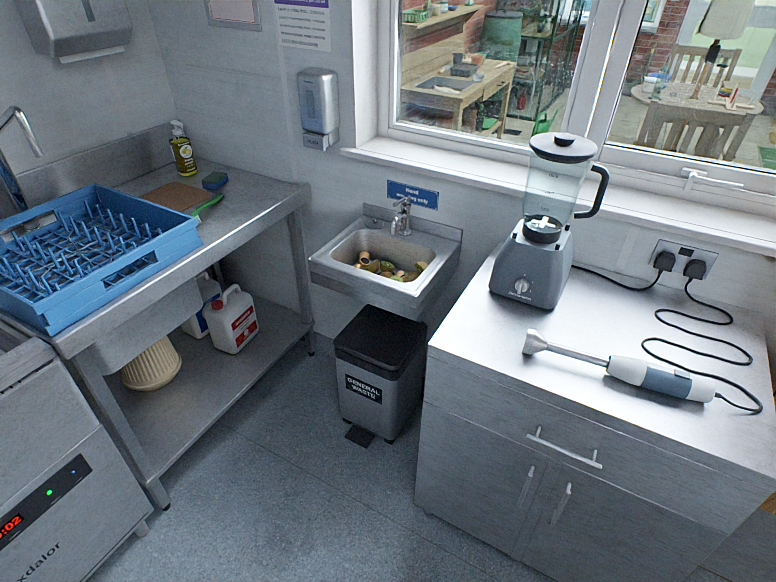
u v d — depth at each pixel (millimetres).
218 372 1974
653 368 1006
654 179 1347
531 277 1205
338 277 1490
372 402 1824
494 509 1393
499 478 1296
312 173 1786
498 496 1346
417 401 2047
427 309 1600
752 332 1187
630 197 1341
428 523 1702
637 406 997
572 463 1118
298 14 1454
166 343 1861
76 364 1235
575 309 1252
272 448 1941
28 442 1124
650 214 1263
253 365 2008
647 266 1342
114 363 1394
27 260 1386
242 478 1834
